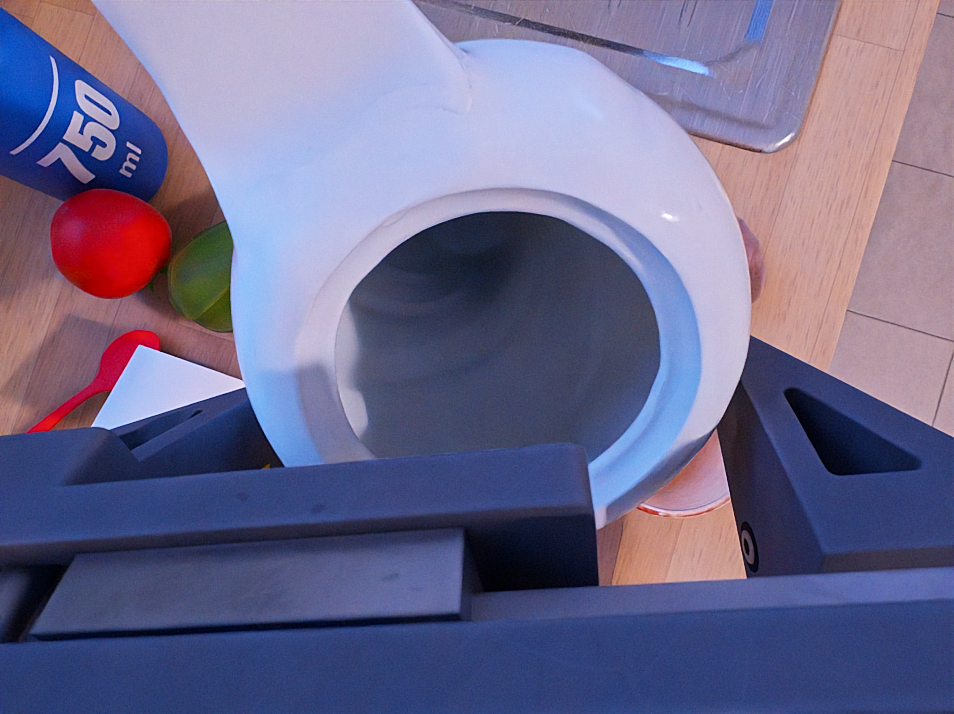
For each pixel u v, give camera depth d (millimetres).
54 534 59
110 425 292
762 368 96
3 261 390
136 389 295
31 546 59
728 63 357
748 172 352
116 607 54
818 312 344
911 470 79
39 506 62
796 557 79
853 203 346
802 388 91
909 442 80
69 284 385
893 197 1221
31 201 391
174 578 55
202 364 374
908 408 1194
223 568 55
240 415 99
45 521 60
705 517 343
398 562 53
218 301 319
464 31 369
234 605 52
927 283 1205
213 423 92
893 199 1221
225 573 55
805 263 346
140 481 62
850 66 351
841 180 347
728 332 79
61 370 382
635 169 68
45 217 389
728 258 76
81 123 308
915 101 1229
